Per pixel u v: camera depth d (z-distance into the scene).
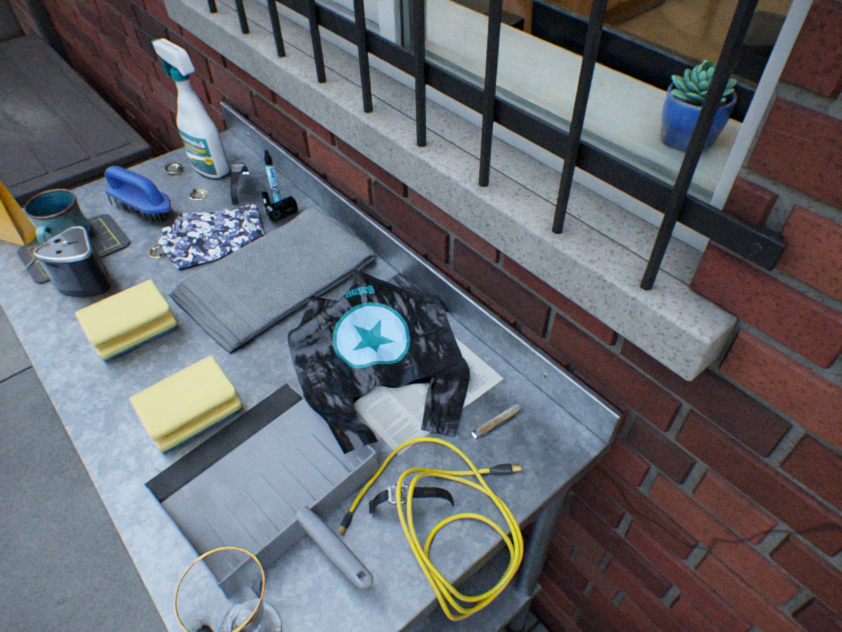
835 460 0.618
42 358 1.008
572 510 1.107
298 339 0.993
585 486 1.029
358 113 0.929
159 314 1.003
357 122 0.936
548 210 0.758
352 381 0.955
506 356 0.972
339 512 0.814
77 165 1.847
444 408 0.918
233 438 0.889
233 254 1.137
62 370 0.990
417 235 1.057
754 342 0.625
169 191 1.316
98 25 2.051
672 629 1.038
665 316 0.637
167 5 1.326
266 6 1.214
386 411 0.920
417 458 0.866
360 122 0.929
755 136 0.528
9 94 2.148
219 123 1.585
